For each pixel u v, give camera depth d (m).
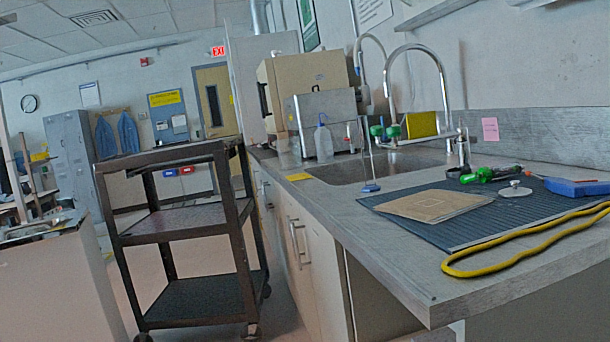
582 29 0.749
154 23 5.005
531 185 0.742
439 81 1.413
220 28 5.959
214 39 5.967
